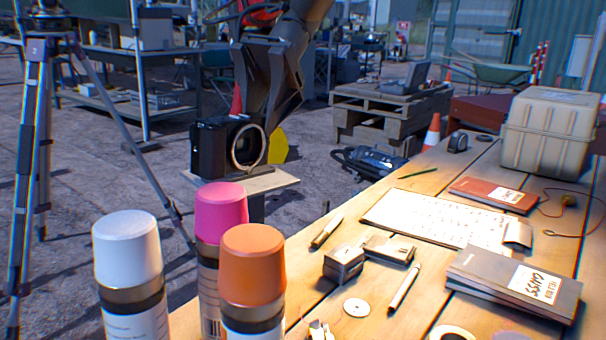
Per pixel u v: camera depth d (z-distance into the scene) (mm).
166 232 2367
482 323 623
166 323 453
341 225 894
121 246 388
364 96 3681
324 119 4942
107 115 4758
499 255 752
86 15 3811
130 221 413
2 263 2027
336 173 3322
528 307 633
